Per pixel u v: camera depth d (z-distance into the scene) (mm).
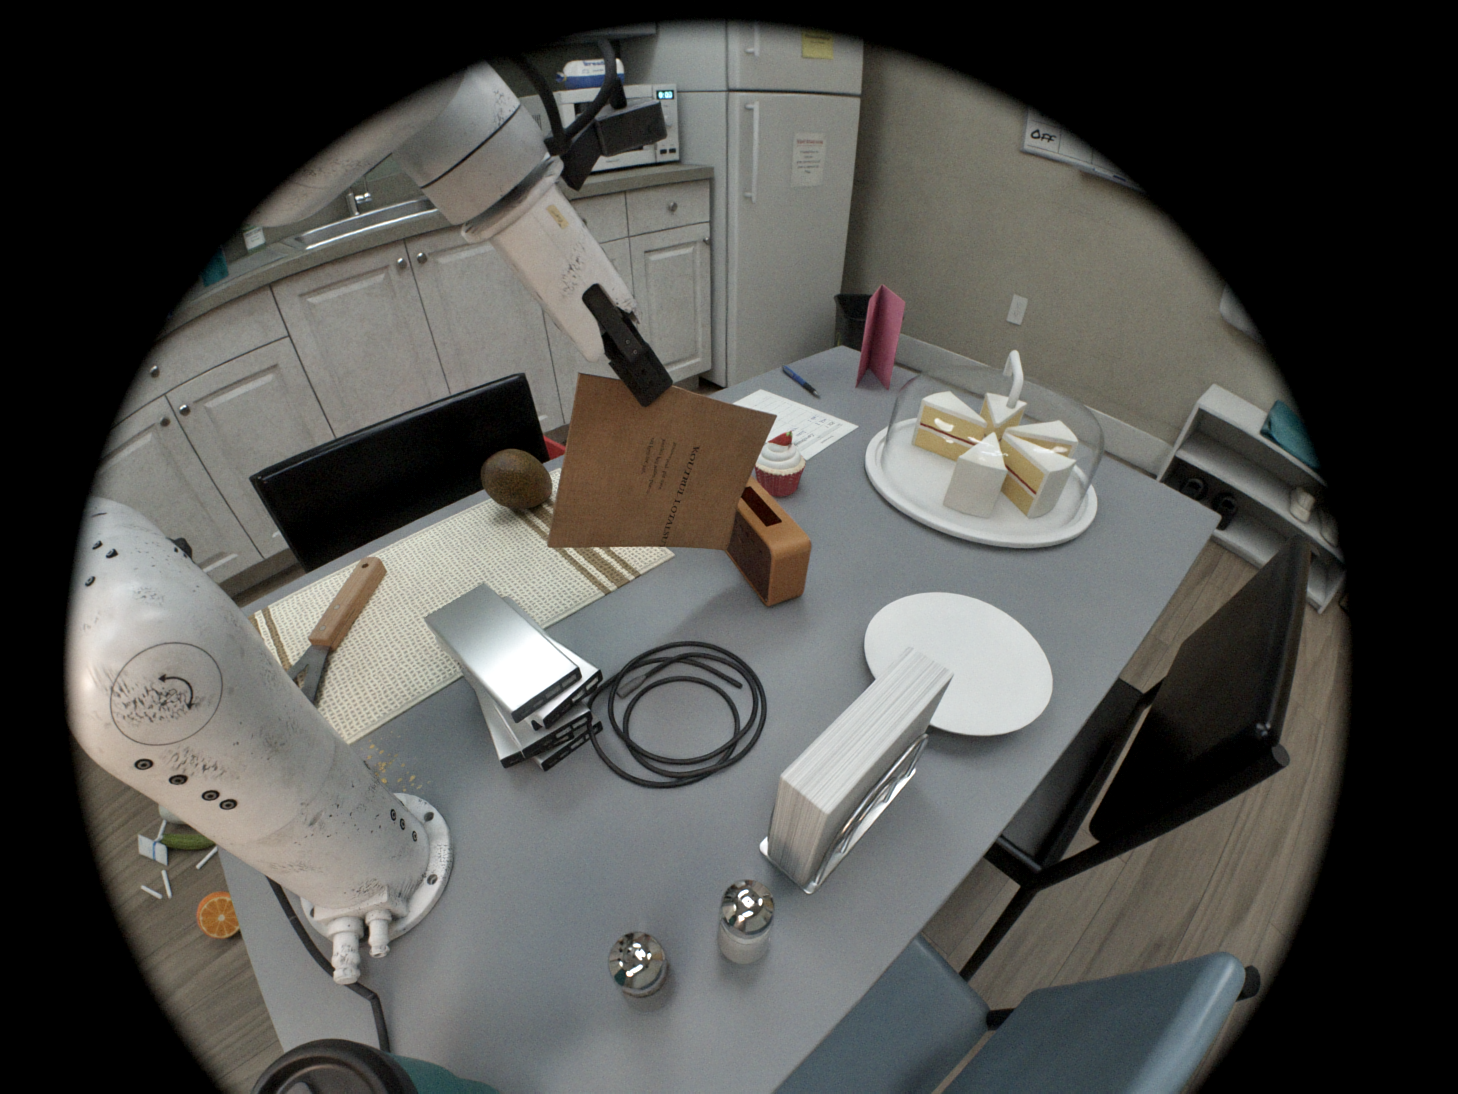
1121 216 1720
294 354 1419
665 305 2142
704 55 1615
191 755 223
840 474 778
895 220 2419
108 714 182
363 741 506
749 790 470
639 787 473
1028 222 2006
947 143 2034
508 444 846
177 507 1415
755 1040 353
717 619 599
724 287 2210
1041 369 2316
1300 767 1264
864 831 441
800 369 1010
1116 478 780
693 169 1829
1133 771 579
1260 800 1215
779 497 743
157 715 200
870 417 887
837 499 739
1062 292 2070
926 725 424
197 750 224
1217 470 1754
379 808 359
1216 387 1783
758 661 561
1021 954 1039
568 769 485
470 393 777
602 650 573
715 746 498
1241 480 1721
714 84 1676
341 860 331
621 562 658
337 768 316
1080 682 537
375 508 771
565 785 476
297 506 703
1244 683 462
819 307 2537
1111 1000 357
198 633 208
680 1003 368
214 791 243
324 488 714
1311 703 1395
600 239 1811
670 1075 340
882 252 2561
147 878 1123
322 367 1492
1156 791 498
